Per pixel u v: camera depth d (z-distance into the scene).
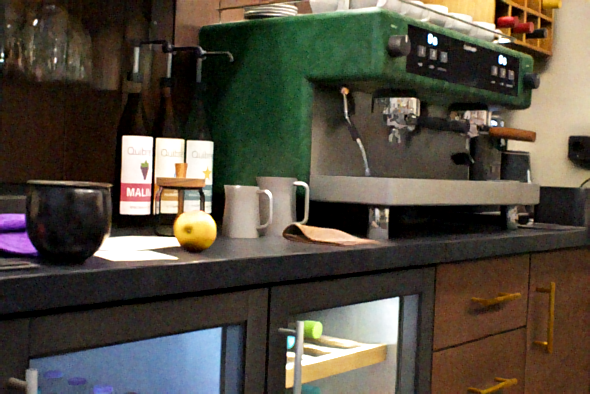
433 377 1.683
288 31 1.738
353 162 1.842
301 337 1.272
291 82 1.732
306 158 1.720
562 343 2.210
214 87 1.865
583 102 2.858
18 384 0.922
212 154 1.795
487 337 1.866
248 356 1.247
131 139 1.631
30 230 1.025
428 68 1.747
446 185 1.760
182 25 1.915
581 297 2.302
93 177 1.747
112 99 1.776
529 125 2.975
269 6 1.846
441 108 2.131
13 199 1.425
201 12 1.960
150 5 1.838
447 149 2.165
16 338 0.941
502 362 1.929
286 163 1.739
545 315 2.112
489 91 1.972
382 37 1.614
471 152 2.341
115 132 1.786
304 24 1.713
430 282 1.656
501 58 2.007
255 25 1.793
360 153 1.861
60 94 1.675
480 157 2.338
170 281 1.091
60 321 0.986
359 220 2.293
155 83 1.866
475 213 2.329
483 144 2.340
